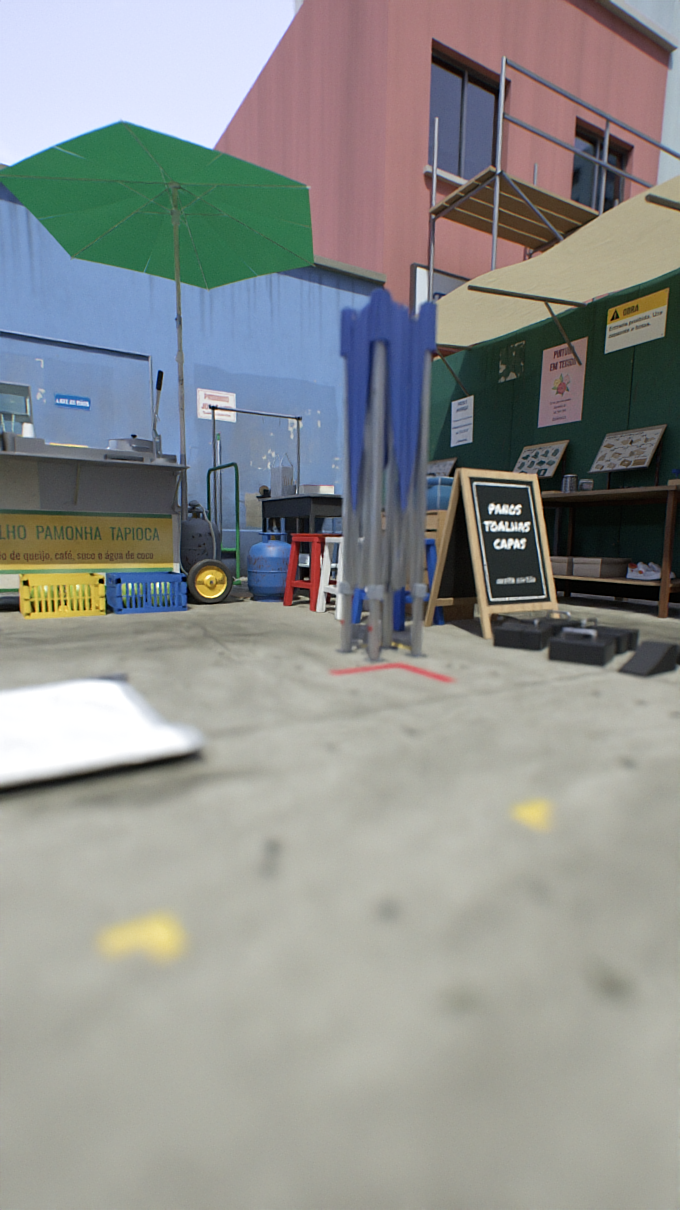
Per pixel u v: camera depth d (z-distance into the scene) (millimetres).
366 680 1968
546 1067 546
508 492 2994
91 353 5610
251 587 4248
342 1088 522
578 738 1426
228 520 6452
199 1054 554
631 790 1137
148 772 1193
